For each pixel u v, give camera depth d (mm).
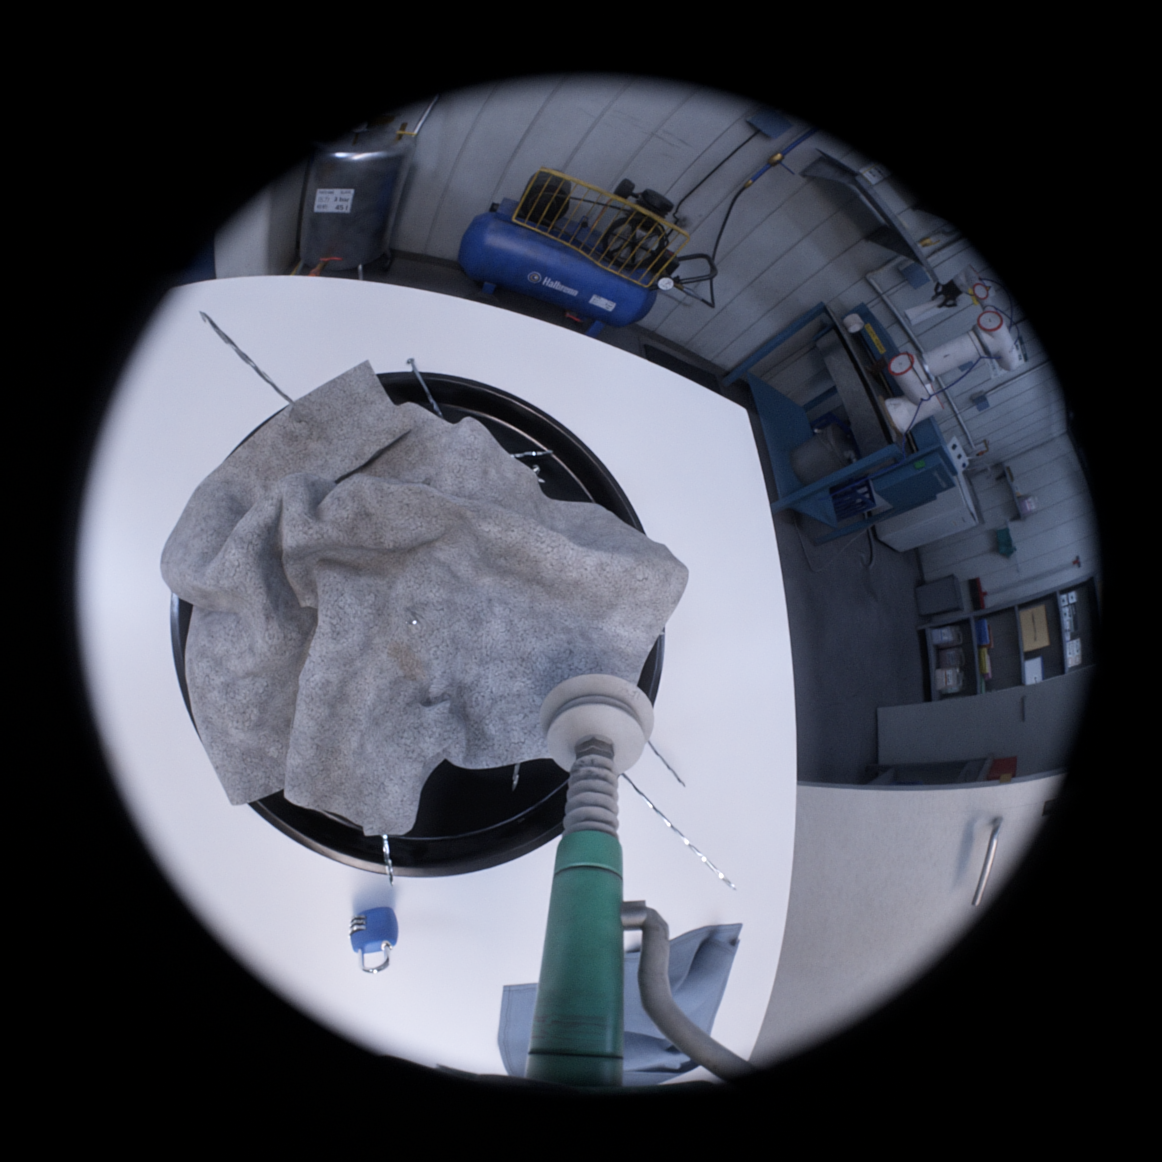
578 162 850
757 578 379
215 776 138
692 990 203
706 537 356
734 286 1386
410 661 179
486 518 180
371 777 156
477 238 918
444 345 277
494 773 220
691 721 298
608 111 618
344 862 152
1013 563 2097
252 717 139
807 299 1371
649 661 278
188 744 134
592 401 334
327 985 119
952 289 785
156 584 142
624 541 239
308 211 598
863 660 1988
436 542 202
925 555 2984
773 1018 433
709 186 912
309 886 146
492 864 189
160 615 140
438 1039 132
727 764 305
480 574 207
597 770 114
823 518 1749
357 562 182
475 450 223
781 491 1598
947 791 385
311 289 226
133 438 134
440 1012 146
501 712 190
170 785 118
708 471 384
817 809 596
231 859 125
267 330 203
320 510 155
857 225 890
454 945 173
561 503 284
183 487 160
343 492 157
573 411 320
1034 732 990
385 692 176
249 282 194
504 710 190
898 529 2303
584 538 252
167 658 138
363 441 196
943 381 1602
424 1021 137
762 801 315
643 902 72
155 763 115
